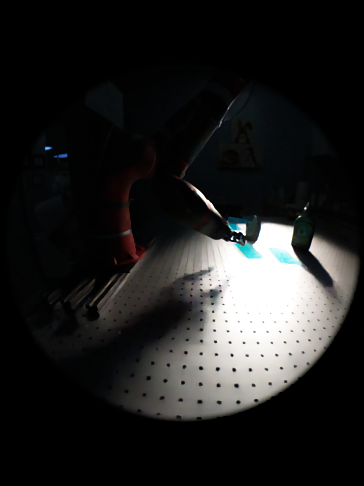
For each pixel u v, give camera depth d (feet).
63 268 6.271
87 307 1.021
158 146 1.732
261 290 1.317
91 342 0.846
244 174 6.822
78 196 7.018
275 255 1.978
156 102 6.022
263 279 1.475
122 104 1.523
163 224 3.663
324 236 2.743
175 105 6.035
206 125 1.246
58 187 26.852
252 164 6.555
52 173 26.005
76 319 1.004
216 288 1.361
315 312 1.022
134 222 7.268
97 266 1.429
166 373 0.703
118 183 1.294
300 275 1.511
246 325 0.976
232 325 0.982
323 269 1.596
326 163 6.304
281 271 1.603
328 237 2.684
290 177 6.702
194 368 0.728
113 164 1.199
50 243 5.791
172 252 2.109
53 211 5.547
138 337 0.902
